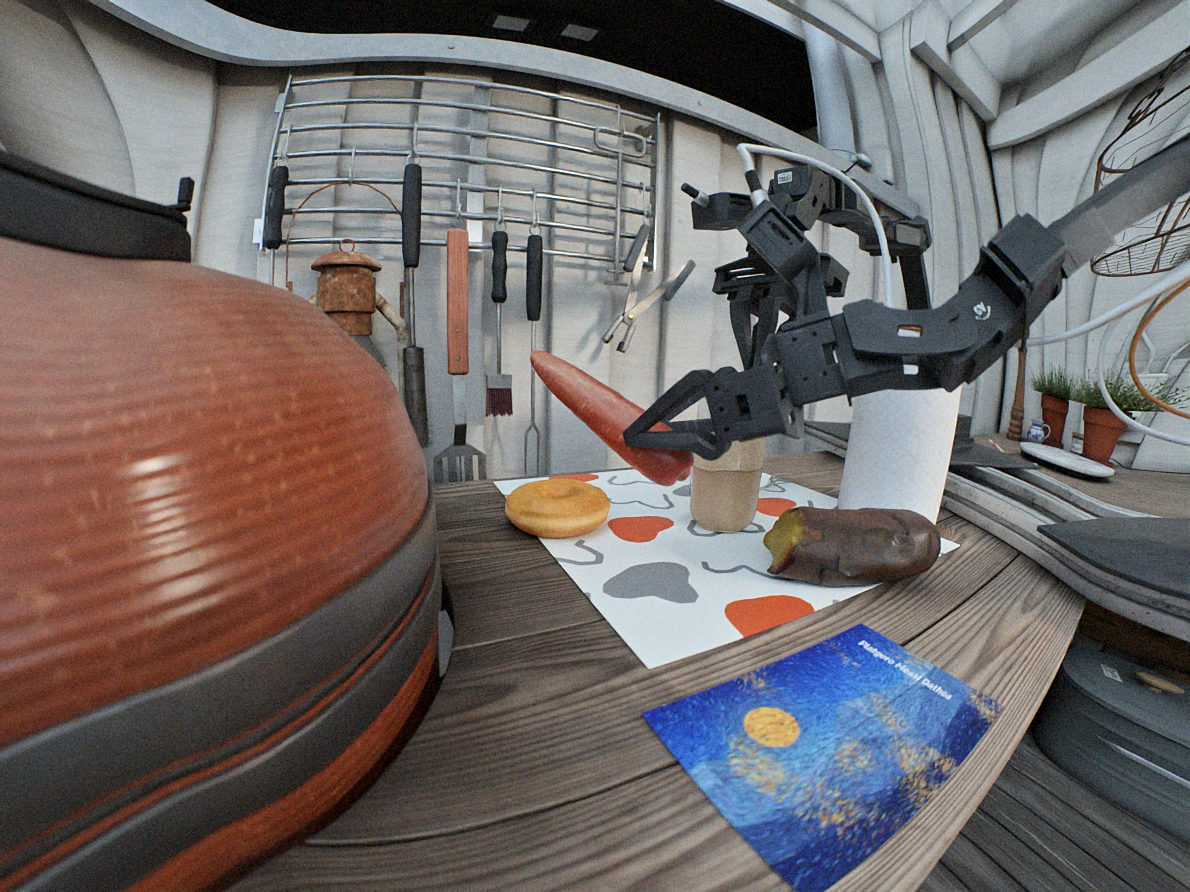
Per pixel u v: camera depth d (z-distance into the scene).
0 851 0.067
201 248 0.518
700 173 0.816
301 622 0.134
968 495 0.487
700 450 0.268
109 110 0.402
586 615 0.300
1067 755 0.786
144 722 0.078
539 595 0.322
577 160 0.715
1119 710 0.697
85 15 0.375
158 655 0.087
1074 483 0.693
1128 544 0.262
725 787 0.166
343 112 0.538
